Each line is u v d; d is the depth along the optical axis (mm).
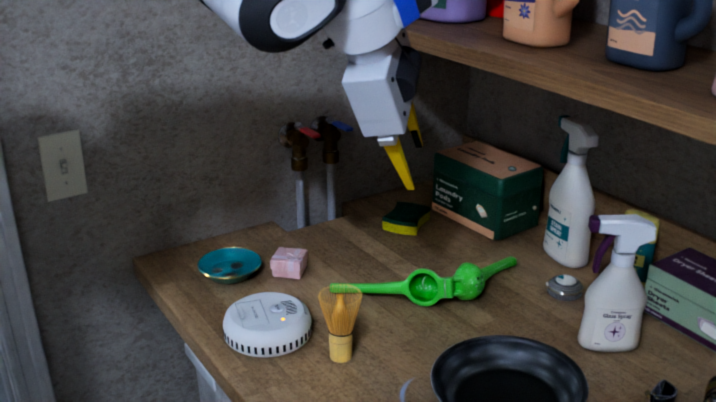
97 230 1263
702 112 803
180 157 1310
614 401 956
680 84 917
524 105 1520
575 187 1250
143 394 1429
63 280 1256
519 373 1009
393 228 1420
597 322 1042
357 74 826
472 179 1398
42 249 1215
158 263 1301
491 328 1122
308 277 1263
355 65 838
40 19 1091
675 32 952
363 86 824
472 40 1136
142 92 1229
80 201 1228
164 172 1302
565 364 981
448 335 1105
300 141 1378
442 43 1135
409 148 1610
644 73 965
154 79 1233
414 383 998
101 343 1339
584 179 1250
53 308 1261
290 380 1001
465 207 1433
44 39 1105
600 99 905
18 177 1152
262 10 696
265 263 1307
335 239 1396
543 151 1504
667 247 1274
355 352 1064
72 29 1125
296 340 1056
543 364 1006
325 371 1021
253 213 1438
